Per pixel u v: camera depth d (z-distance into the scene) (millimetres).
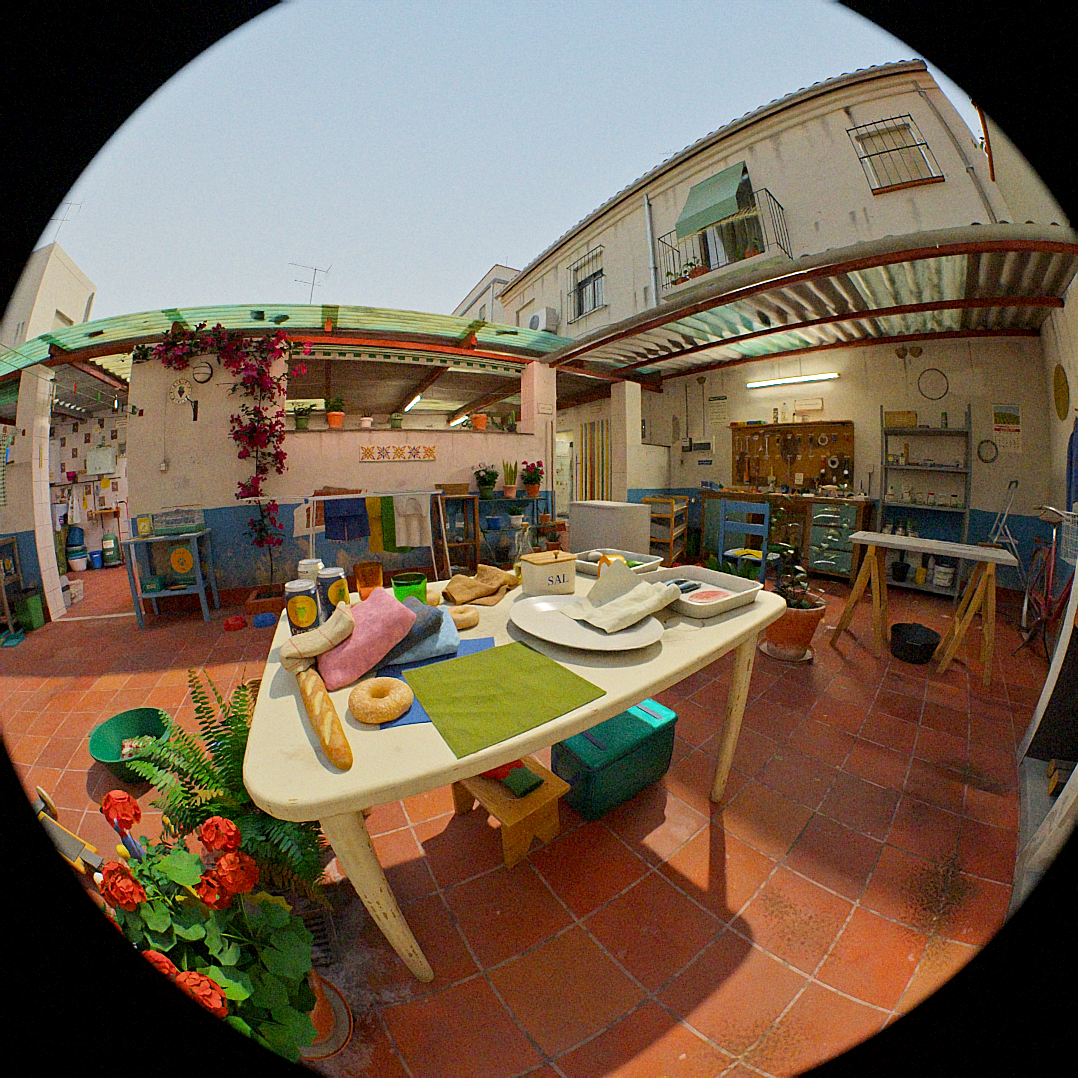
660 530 3834
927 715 1041
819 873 572
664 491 5425
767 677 1633
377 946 442
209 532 2307
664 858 738
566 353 3510
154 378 1824
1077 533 963
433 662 550
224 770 572
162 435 1957
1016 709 800
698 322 2946
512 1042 263
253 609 2309
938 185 1552
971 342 1933
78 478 2742
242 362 2166
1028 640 1164
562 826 875
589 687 485
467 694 462
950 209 1581
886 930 326
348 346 2902
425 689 467
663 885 652
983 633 1261
